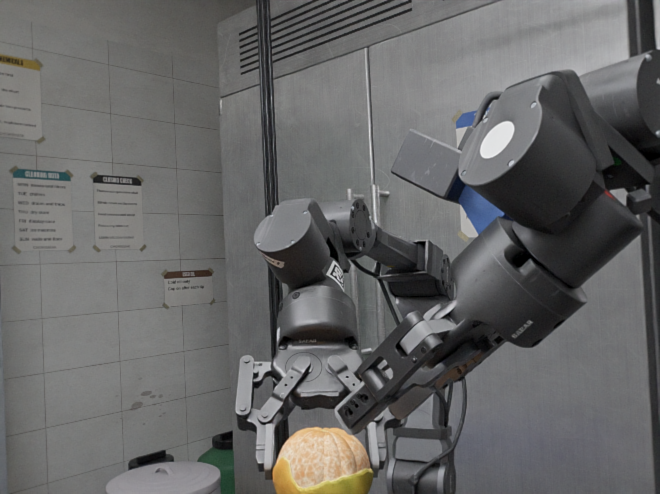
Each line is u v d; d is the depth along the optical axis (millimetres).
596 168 346
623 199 1261
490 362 1468
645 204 375
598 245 357
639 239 1243
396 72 1641
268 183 1201
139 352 2593
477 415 1493
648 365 1238
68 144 2418
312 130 1854
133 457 2550
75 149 2437
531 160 322
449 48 1531
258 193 2024
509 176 326
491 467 1470
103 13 2550
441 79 1548
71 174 2421
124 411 2532
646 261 1260
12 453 2217
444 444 859
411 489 844
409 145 414
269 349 1999
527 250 393
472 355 398
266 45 1207
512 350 1430
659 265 1312
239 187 2090
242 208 2081
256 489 2052
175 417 2701
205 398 2817
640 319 1242
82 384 2412
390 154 1659
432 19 1573
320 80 1829
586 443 1318
